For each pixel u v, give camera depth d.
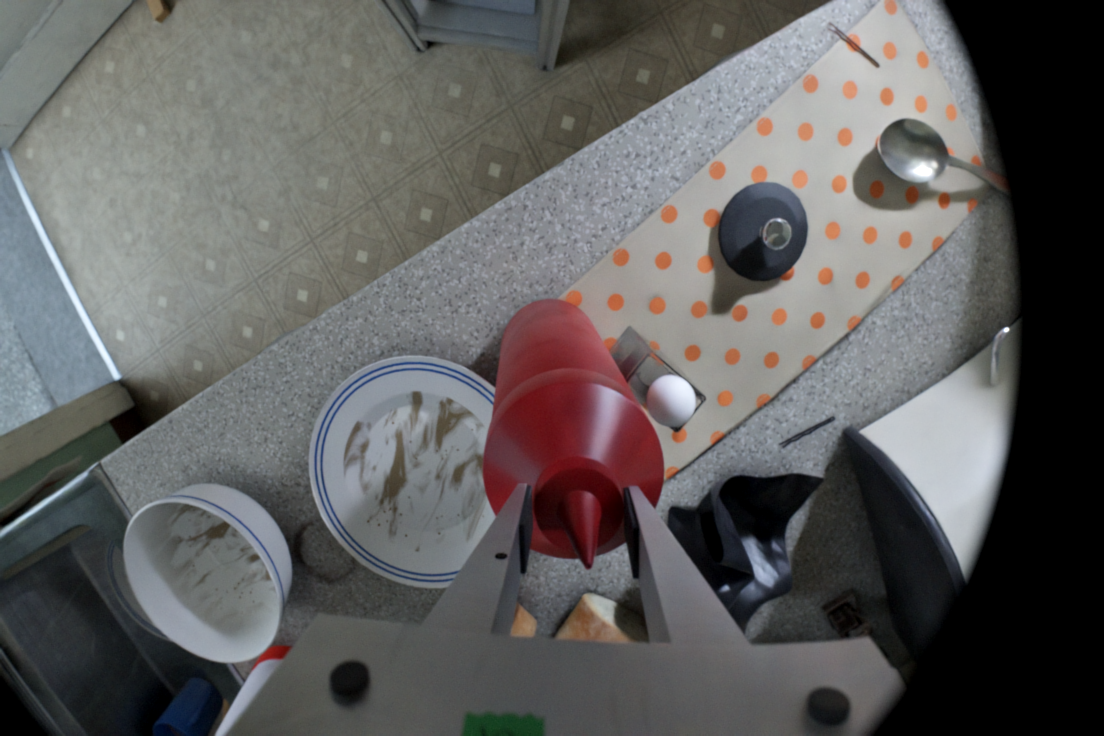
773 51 0.332
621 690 0.065
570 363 0.230
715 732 0.056
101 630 0.711
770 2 1.037
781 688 0.060
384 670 0.072
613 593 0.433
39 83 1.221
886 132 0.318
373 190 1.242
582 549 0.163
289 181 1.265
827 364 0.369
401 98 1.190
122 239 1.361
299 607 0.481
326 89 1.207
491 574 0.131
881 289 0.348
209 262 1.339
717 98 0.344
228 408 0.445
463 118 1.181
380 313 0.408
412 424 0.419
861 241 0.344
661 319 0.375
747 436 0.389
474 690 0.067
